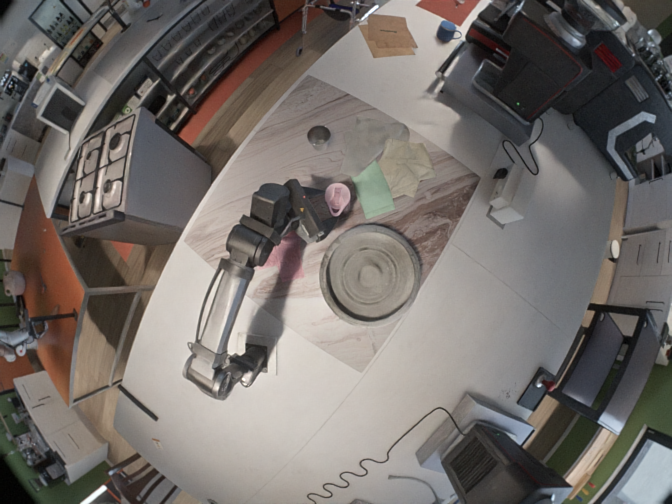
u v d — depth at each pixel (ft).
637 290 4.209
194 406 2.482
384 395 2.556
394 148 2.842
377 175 2.777
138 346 2.552
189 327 2.611
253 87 6.162
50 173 2.851
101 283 5.480
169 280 2.670
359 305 2.514
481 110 2.772
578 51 1.275
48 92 1.871
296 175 2.817
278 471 2.389
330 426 2.500
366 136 2.869
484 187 2.832
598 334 3.327
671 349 2.362
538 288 2.699
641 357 2.044
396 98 2.950
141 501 1.995
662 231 3.697
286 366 2.586
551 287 2.700
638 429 2.157
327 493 2.347
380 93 2.956
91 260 5.552
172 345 2.576
